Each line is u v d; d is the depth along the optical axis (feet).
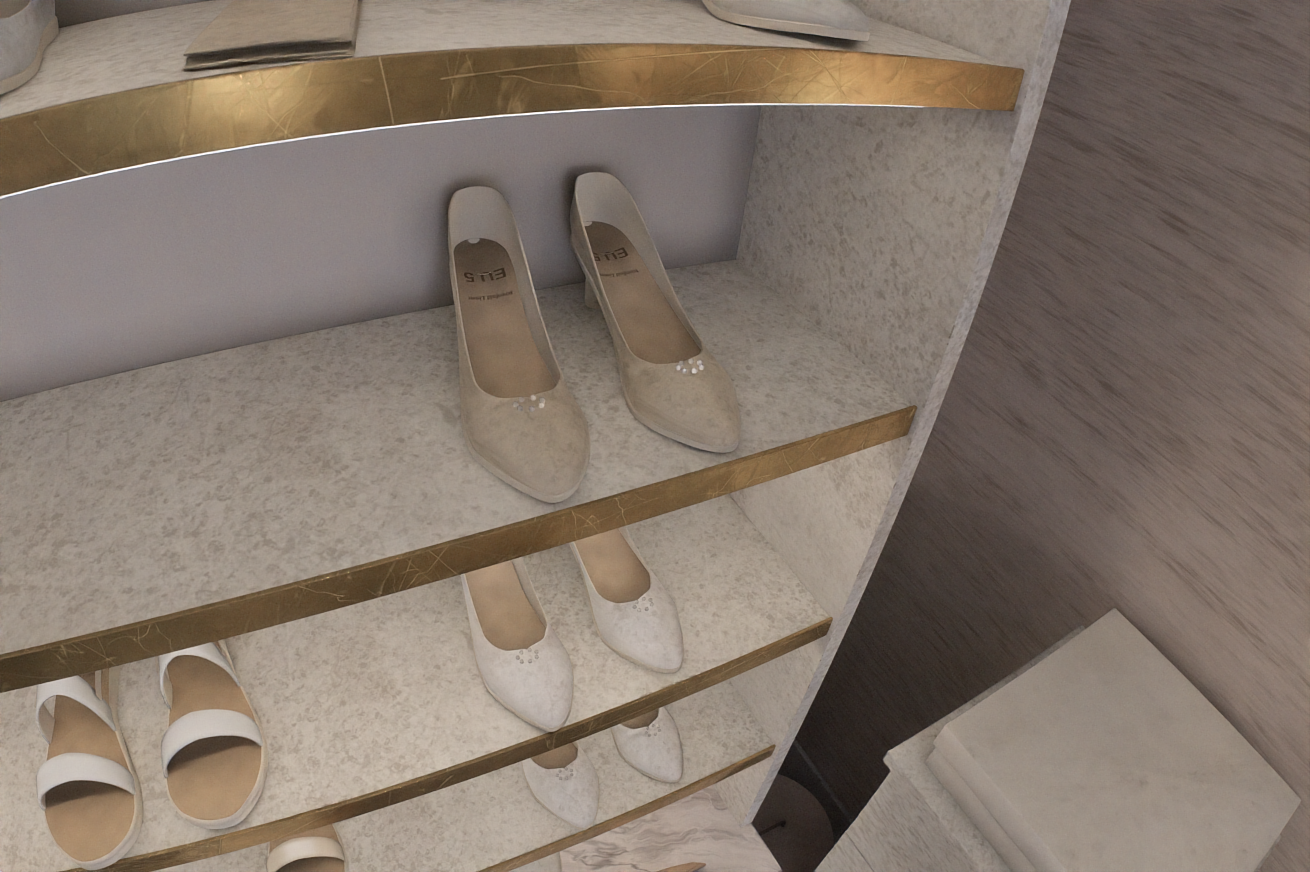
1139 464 2.876
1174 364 2.644
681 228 2.356
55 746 1.672
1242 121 2.145
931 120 1.665
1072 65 2.722
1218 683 2.621
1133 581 2.984
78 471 1.434
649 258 2.025
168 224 1.598
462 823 2.601
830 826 5.258
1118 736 2.422
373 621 2.276
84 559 1.253
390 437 1.647
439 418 1.717
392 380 1.814
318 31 0.884
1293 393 2.199
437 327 2.022
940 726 2.757
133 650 1.178
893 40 1.436
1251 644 2.467
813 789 5.771
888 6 1.677
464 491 1.539
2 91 0.759
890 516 2.175
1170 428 2.712
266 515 1.418
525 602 2.311
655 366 1.787
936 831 2.523
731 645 2.354
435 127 1.802
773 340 2.132
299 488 1.489
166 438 1.556
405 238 1.940
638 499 1.597
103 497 1.387
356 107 0.883
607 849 3.355
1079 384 3.088
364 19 1.117
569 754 2.865
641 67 1.036
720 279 2.399
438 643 2.244
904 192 1.803
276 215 1.729
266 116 0.832
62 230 1.462
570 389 1.854
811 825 5.260
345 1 1.064
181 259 1.662
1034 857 2.134
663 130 2.117
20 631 1.095
